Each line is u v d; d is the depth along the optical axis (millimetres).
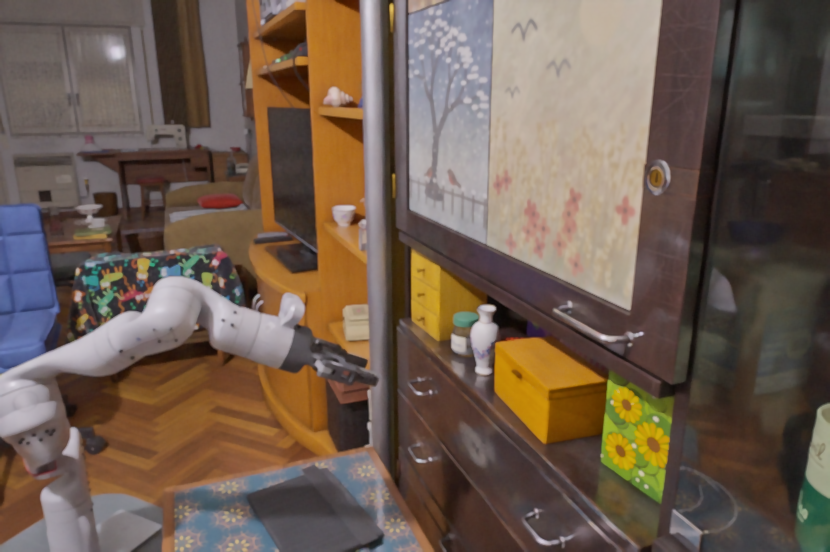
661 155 580
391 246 1455
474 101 939
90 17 6685
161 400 2797
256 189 4549
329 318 2281
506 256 885
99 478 2225
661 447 729
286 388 2529
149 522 1528
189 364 3174
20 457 2357
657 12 575
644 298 622
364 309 2167
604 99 658
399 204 1291
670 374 599
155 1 6782
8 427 917
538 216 804
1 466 2299
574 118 710
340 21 2021
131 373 3072
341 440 2175
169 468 2283
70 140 6939
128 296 2827
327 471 1274
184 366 3150
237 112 7496
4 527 1972
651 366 623
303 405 2411
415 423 1342
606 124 659
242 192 5442
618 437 792
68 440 1150
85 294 2726
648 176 596
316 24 1997
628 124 627
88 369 898
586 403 872
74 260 3309
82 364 896
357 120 2126
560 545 818
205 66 7237
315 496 1194
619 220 655
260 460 2331
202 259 2902
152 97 7122
